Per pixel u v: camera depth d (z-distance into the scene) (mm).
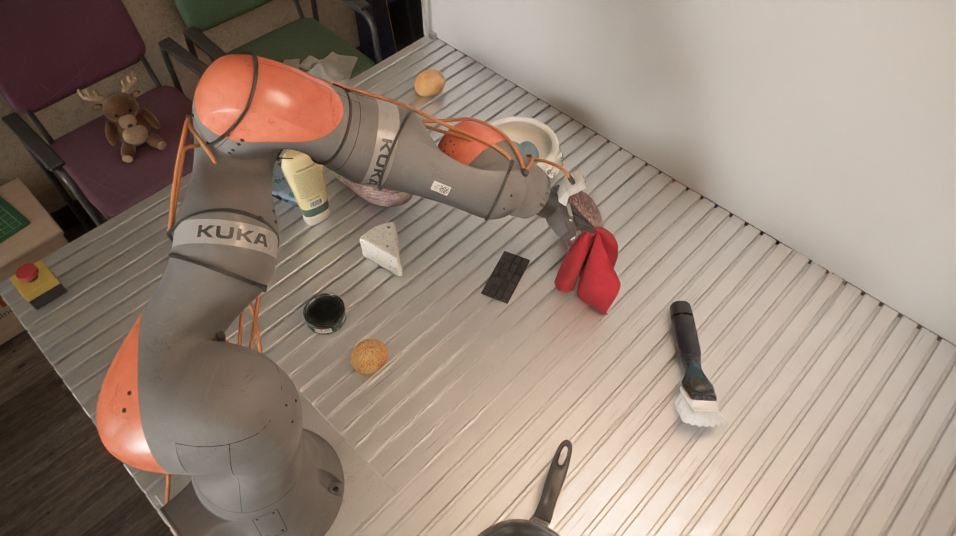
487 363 1314
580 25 1545
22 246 2022
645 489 1163
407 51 1936
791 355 1338
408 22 2778
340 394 1273
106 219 1971
